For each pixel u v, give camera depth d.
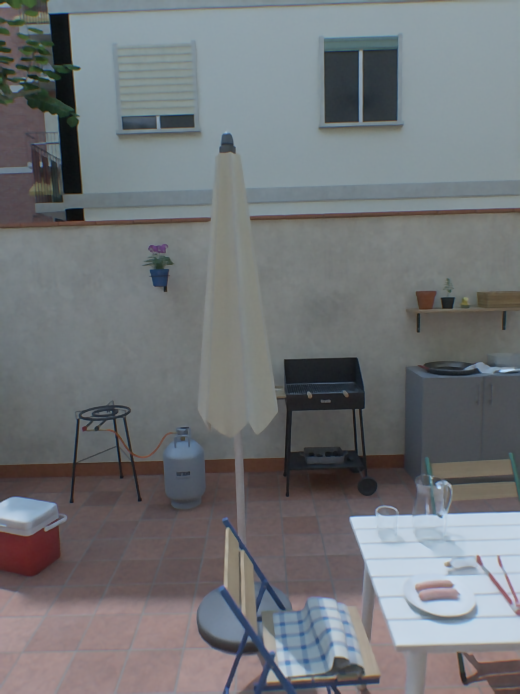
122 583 2.802
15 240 4.046
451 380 3.728
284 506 3.669
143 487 4.071
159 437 4.285
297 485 4.025
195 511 3.634
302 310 4.118
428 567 1.633
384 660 2.193
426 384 3.734
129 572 2.905
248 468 4.314
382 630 2.376
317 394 3.731
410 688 1.374
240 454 2.355
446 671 2.122
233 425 2.216
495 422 3.774
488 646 1.299
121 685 2.100
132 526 3.441
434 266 4.060
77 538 3.303
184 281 4.088
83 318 4.137
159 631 2.415
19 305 4.124
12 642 2.368
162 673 2.158
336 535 3.244
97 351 4.178
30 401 4.244
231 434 2.226
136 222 4.001
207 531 3.348
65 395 4.235
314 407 3.746
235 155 2.151
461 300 4.100
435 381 3.730
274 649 1.665
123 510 3.681
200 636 2.373
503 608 1.426
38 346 4.174
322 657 1.610
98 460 4.319
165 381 4.213
